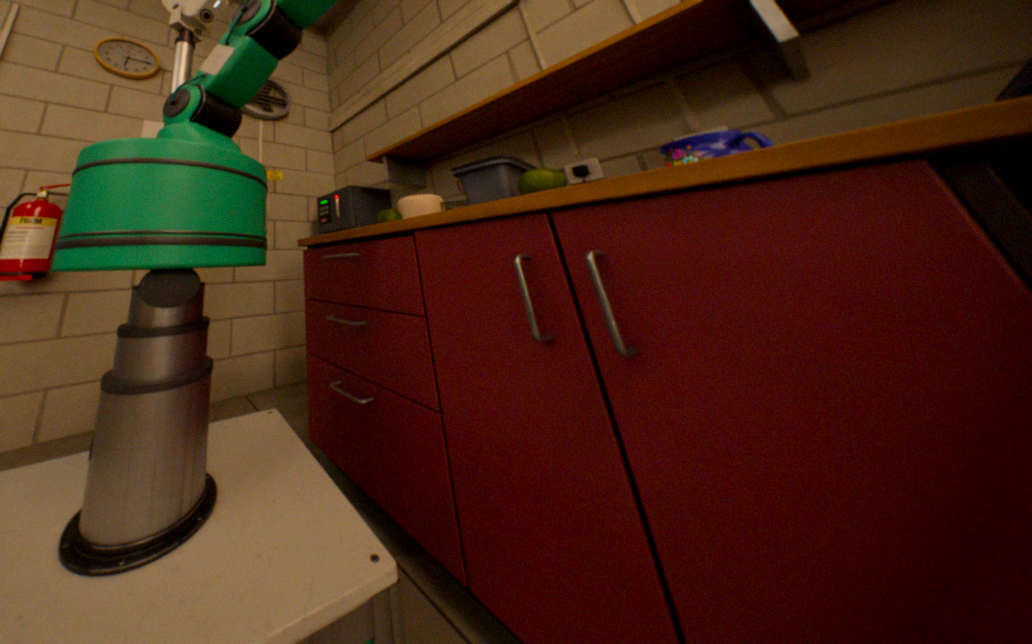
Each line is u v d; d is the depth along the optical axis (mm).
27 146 1360
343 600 329
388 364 710
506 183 622
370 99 1880
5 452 1060
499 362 503
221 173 508
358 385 788
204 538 406
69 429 1152
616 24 917
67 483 522
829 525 260
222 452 595
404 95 1670
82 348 1240
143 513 398
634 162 844
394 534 691
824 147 276
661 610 330
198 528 420
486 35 1287
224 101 676
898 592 235
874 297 257
